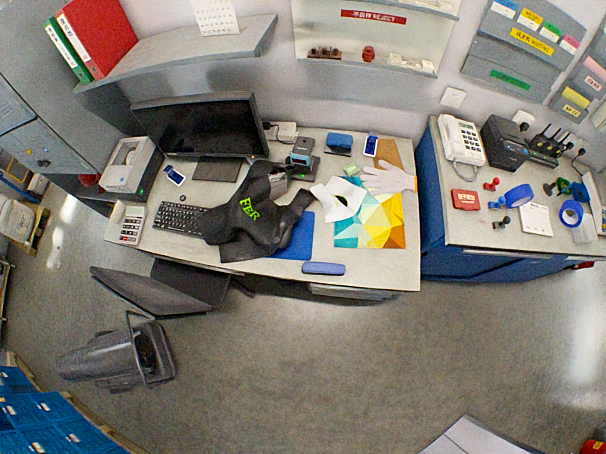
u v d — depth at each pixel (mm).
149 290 788
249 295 1481
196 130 795
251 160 982
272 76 846
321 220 903
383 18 549
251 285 1549
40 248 1725
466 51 578
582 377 907
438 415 1104
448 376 1215
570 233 634
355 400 1216
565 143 693
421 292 1467
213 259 861
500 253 680
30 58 354
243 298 1516
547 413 880
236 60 781
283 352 1369
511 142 672
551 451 652
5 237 1685
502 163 728
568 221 628
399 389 1221
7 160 1416
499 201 655
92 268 709
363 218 894
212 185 989
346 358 1335
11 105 378
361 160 1001
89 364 884
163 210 935
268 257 852
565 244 620
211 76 857
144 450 1003
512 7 354
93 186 1362
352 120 1015
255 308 1488
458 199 707
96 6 382
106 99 821
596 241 599
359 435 1108
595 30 226
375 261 831
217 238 842
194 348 1382
